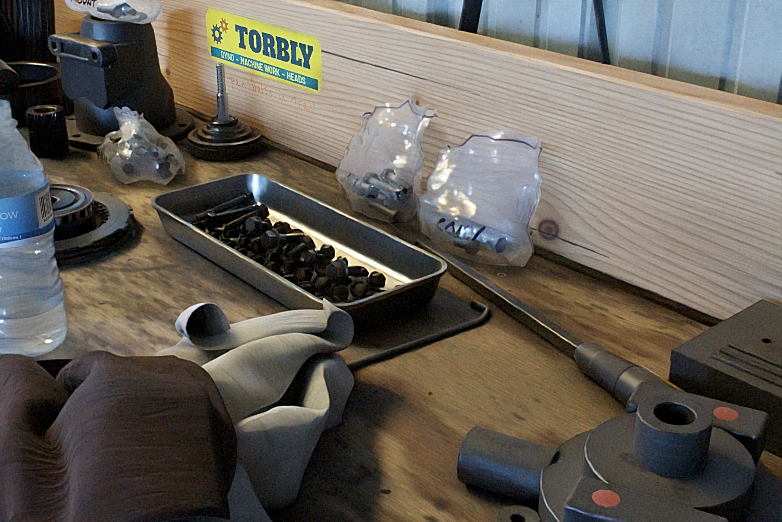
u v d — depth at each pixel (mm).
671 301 1002
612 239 971
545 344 884
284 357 764
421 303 936
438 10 1263
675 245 920
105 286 982
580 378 835
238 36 1330
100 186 1218
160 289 976
